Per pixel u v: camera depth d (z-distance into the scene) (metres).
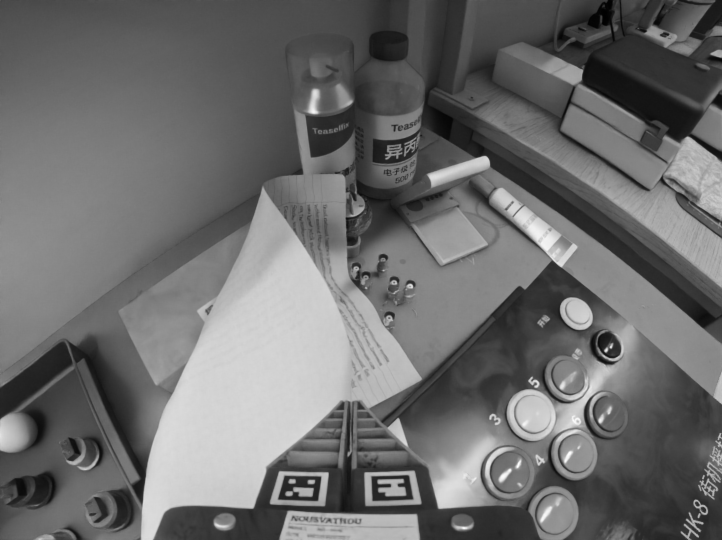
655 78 0.329
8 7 0.174
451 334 0.327
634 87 0.344
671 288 0.454
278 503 0.100
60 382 0.289
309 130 0.293
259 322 0.254
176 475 0.201
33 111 0.212
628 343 0.245
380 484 0.110
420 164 0.451
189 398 0.230
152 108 0.284
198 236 0.389
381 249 0.378
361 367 0.283
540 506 0.185
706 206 0.387
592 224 0.514
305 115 0.282
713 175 0.417
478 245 0.372
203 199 0.392
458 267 0.366
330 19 0.345
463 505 0.192
